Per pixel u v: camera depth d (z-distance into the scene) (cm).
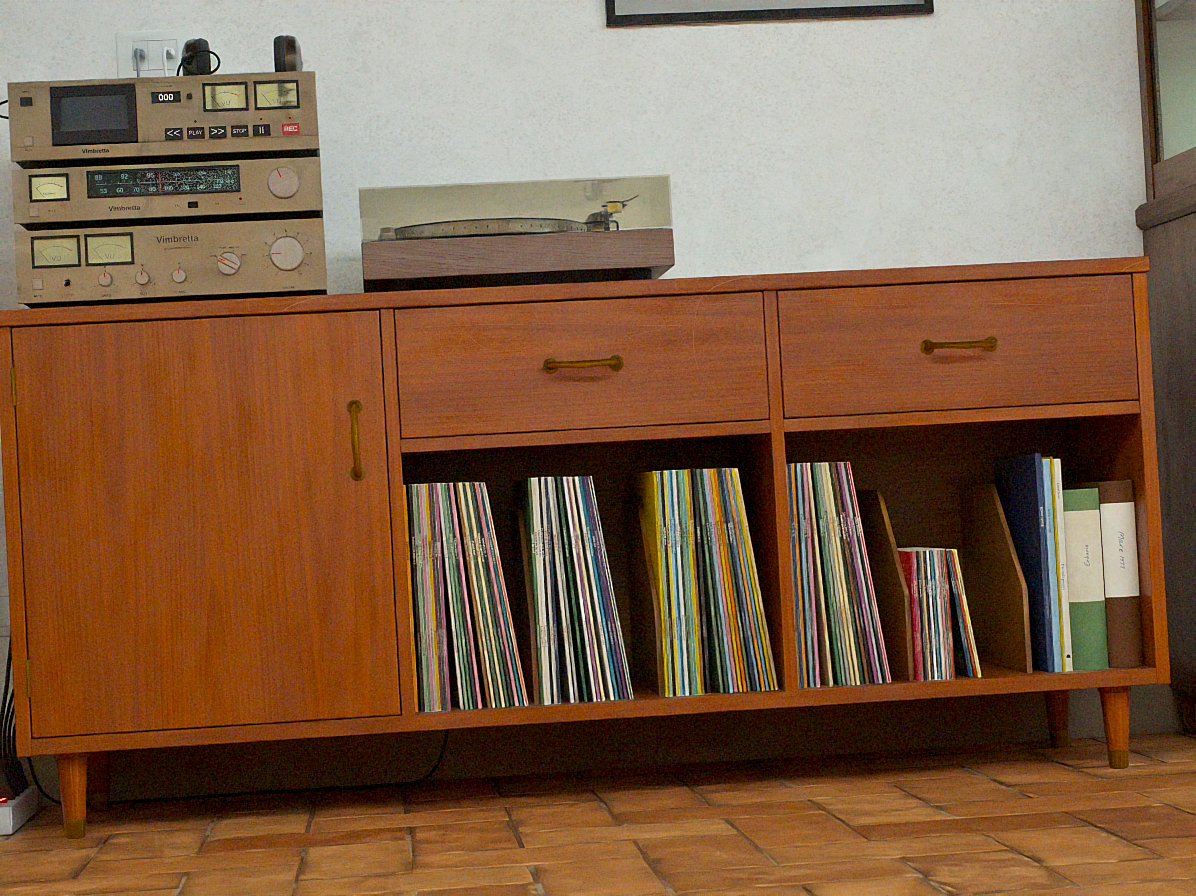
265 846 312.5
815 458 376.0
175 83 333.8
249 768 372.6
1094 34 387.6
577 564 336.6
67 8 373.0
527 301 333.1
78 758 329.2
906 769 356.6
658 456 373.8
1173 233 372.2
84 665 326.6
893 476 377.0
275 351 329.9
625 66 380.7
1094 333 340.3
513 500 371.6
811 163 383.0
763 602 350.8
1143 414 340.7
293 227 334.5
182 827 336.2
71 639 326.5
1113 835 283.2
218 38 375.0
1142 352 340.9
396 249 331.7
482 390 332.3
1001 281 339.3
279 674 328.9
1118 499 344.0
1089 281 340.4
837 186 383.3
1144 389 340.8
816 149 383.1
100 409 327.6
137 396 328.1
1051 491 343.0
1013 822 296.9
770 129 382.5
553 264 333.7
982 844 280.9
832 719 381.0
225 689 328.2
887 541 351.3
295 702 329.0
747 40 382.5
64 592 326.6
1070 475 376.7
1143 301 341.1
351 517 330.3
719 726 379.4
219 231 333.6
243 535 328.9
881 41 384.5
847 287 337.5
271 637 328.9
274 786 372.9
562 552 343.4
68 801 329.3
